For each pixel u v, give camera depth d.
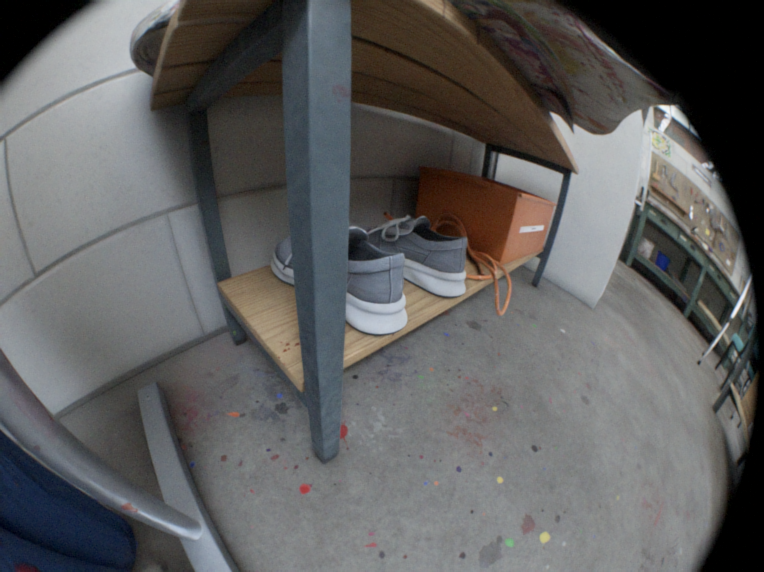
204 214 0.306
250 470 0.309
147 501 0.148
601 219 0.471
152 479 0.284
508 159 0.650
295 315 0.308
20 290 0.193
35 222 0.166
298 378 0.238
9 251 0.149
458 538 0.237
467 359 0.453
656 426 0.273
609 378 0.400
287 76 0.075
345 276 0.155
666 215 0.706
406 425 0.358
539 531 0.219
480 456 0.314
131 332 0.376
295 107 0.084
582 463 0.274
